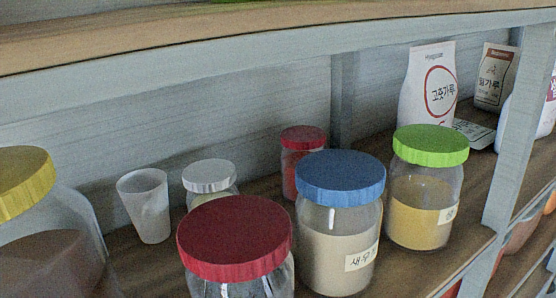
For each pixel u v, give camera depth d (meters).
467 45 1.139
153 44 0.146
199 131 0.673
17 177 0.253
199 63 0.159
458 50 1.114
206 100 0.659
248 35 0.169
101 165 0.584
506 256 0.998
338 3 0.196
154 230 0.572
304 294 0.475
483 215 0.573
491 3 0.295
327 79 0.816
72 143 0.543
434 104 0.735
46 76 0.124
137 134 0.604
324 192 0.387
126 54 0.140
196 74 0.160
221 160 0.565
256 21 0.170
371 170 0.419
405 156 0.481
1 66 0.116
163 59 0.148
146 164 0.632
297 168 0.433
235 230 0.329
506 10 0.319
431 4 0.244
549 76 0.449
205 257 0.296
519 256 0.992
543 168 0.739
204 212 0.358
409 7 0.231
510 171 0.512
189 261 0.303
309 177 0.412
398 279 0.486
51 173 0.282
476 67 1.228
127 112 0.581
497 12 0.304
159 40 0.146
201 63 0.159
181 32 0.151
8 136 0.484
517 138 0.489
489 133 0.886
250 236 0.319
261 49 0.175
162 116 0.620
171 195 0.684
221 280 0.295
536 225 1.080
